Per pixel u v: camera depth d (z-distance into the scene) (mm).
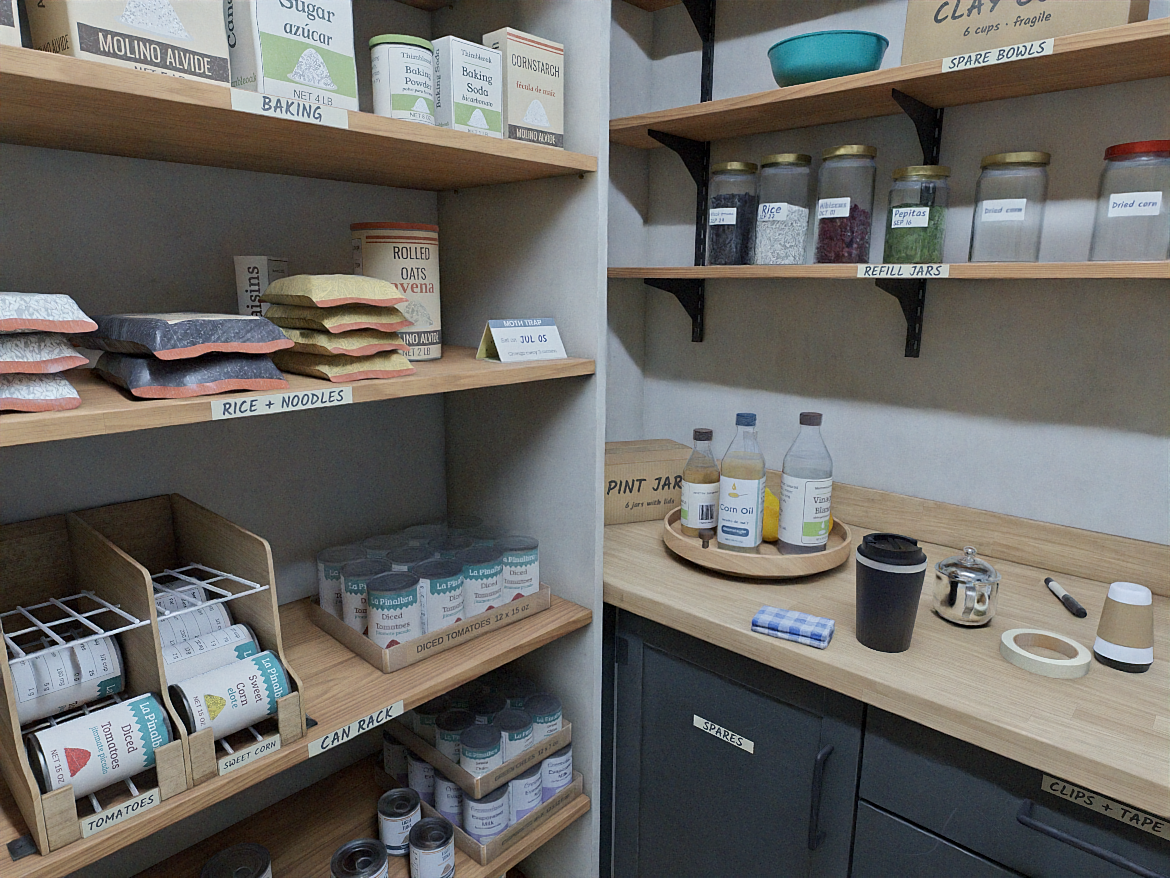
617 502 1548
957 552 1413
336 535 1320
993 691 930
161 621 930
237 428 1164
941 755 938
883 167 1432
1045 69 1090
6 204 917
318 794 1326
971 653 1026
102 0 683
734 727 1160
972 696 919
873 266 1224
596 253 1127
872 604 1019
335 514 1312
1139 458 1225
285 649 1105
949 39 1117
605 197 1118
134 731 762
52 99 679
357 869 1018
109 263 1006
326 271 1234
